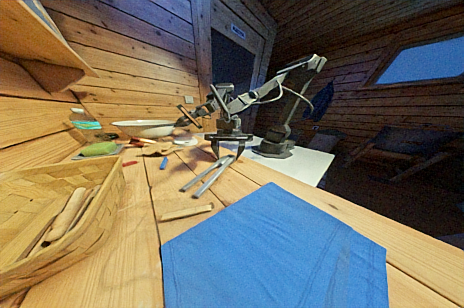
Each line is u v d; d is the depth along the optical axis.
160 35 0.643
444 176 1.044
